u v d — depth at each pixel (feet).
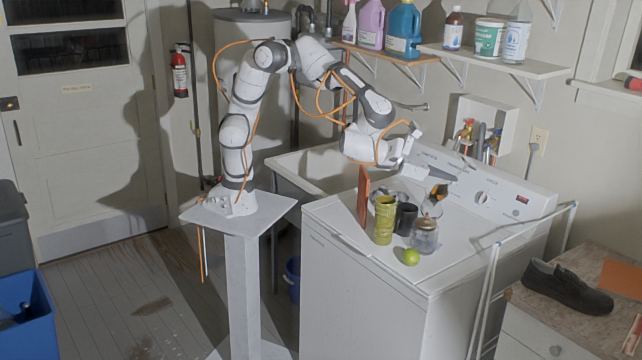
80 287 9.702
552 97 6.385
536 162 6.779
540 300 5.277
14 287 8.115
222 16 9.331
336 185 9.593
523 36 5.943
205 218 6.368
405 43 7.315
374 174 8.834
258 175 10.530
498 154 6.896
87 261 10.467
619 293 5.367
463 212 6.685
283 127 10.429
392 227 5.824
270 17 9.404
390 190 6.609
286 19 9.570
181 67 10.210
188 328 8.822
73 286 9.720
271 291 9.831
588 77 5.923
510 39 6.005
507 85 6.851
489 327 6.330
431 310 5.257
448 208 6.769
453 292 5.409
